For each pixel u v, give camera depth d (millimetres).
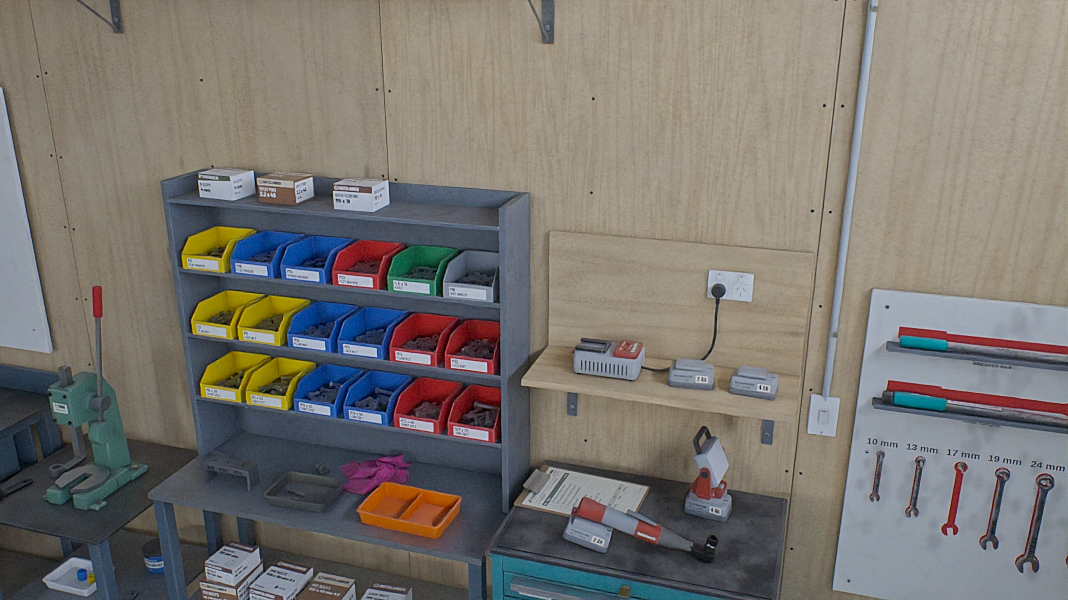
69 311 3125
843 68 2121
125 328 3071
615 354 2336
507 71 2372
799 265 2283
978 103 2058
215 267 2620
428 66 2435
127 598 2964
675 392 2281
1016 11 1978
